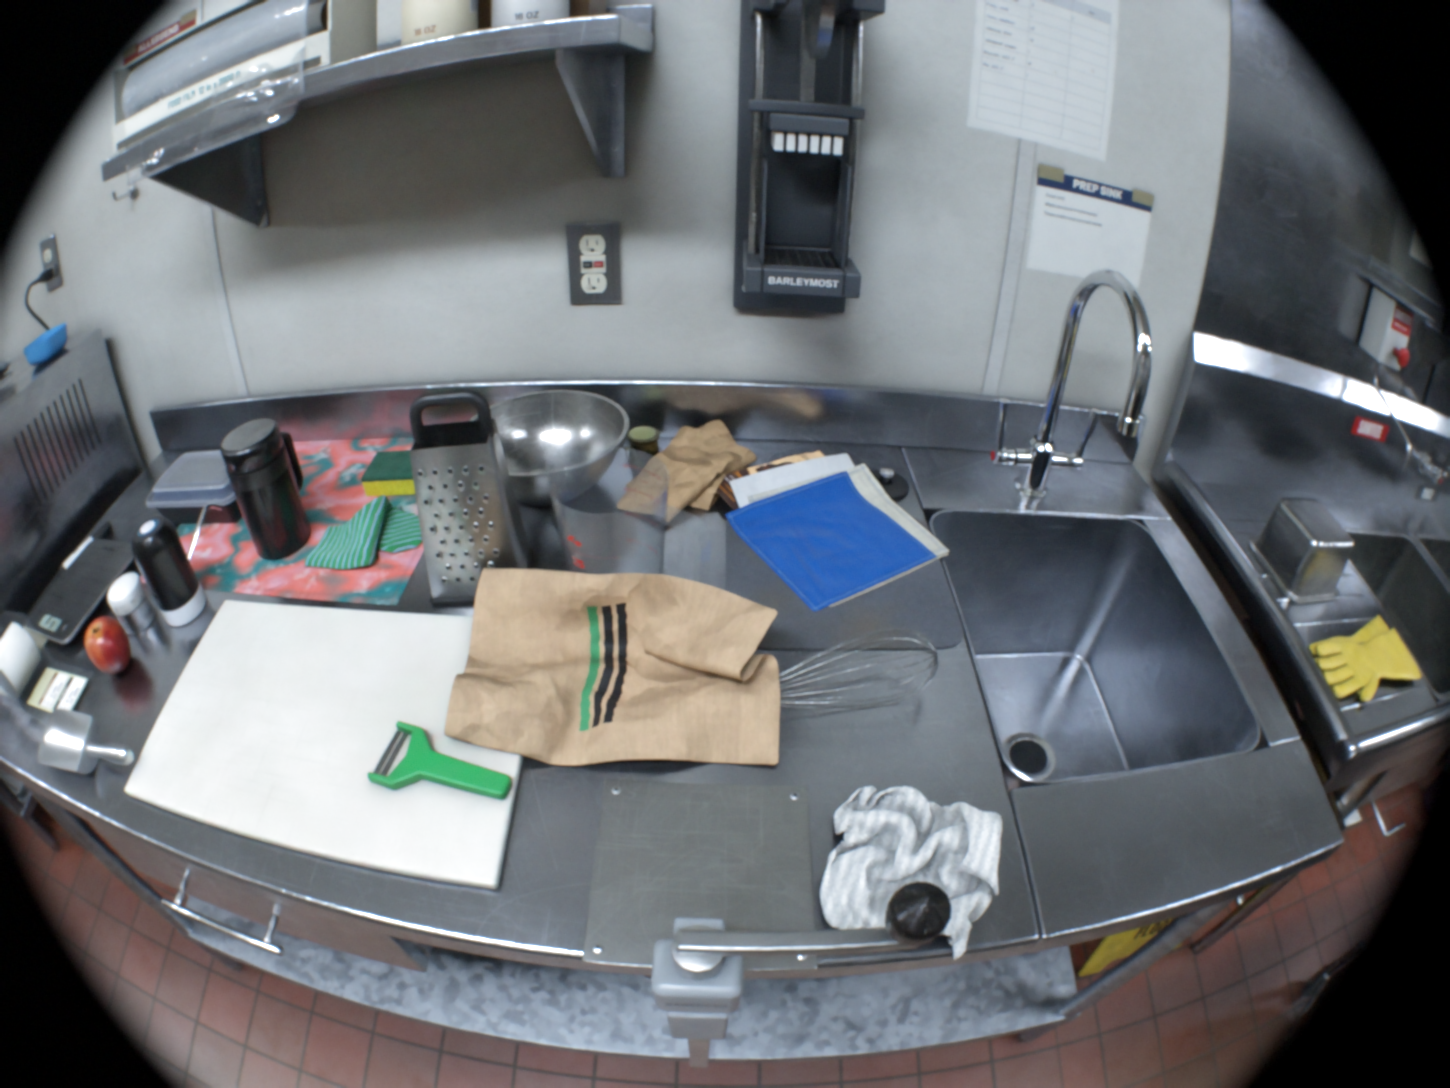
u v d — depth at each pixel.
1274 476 0.994
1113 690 0.938
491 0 0.562
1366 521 0.945
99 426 0.886
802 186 0.766
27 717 0.515
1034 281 0.870
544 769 0.579
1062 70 0.671
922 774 0.579
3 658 0.493
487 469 0.662
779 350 0.959
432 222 0.839
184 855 0.448
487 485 0.671
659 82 0.731
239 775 0.519
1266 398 0.901
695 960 0.351
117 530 0.833
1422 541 0.917
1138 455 1.031
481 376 0.987
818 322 0.931
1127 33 0.615
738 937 0.351
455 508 0.680
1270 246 0.766
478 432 0.695
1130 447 1.003
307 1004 1.023
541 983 0.984
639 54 0.707
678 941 0.349
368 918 0.446
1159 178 0.744
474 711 0.568
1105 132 0.716
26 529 0.697
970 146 0.762
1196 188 0.741
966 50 0.677
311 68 0.467
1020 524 0.910
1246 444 0.960
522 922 0.462
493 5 0.513
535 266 0.886
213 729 0.556
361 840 0.490
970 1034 0.894
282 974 0.898
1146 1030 0.973
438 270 0.884
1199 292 0.843
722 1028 0.427
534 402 0.951
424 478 0.657
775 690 0.612
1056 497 0.932
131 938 0.993
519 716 0.578
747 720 0.599
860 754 0.599
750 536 0.838
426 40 0.468
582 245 0.861
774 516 0.864
